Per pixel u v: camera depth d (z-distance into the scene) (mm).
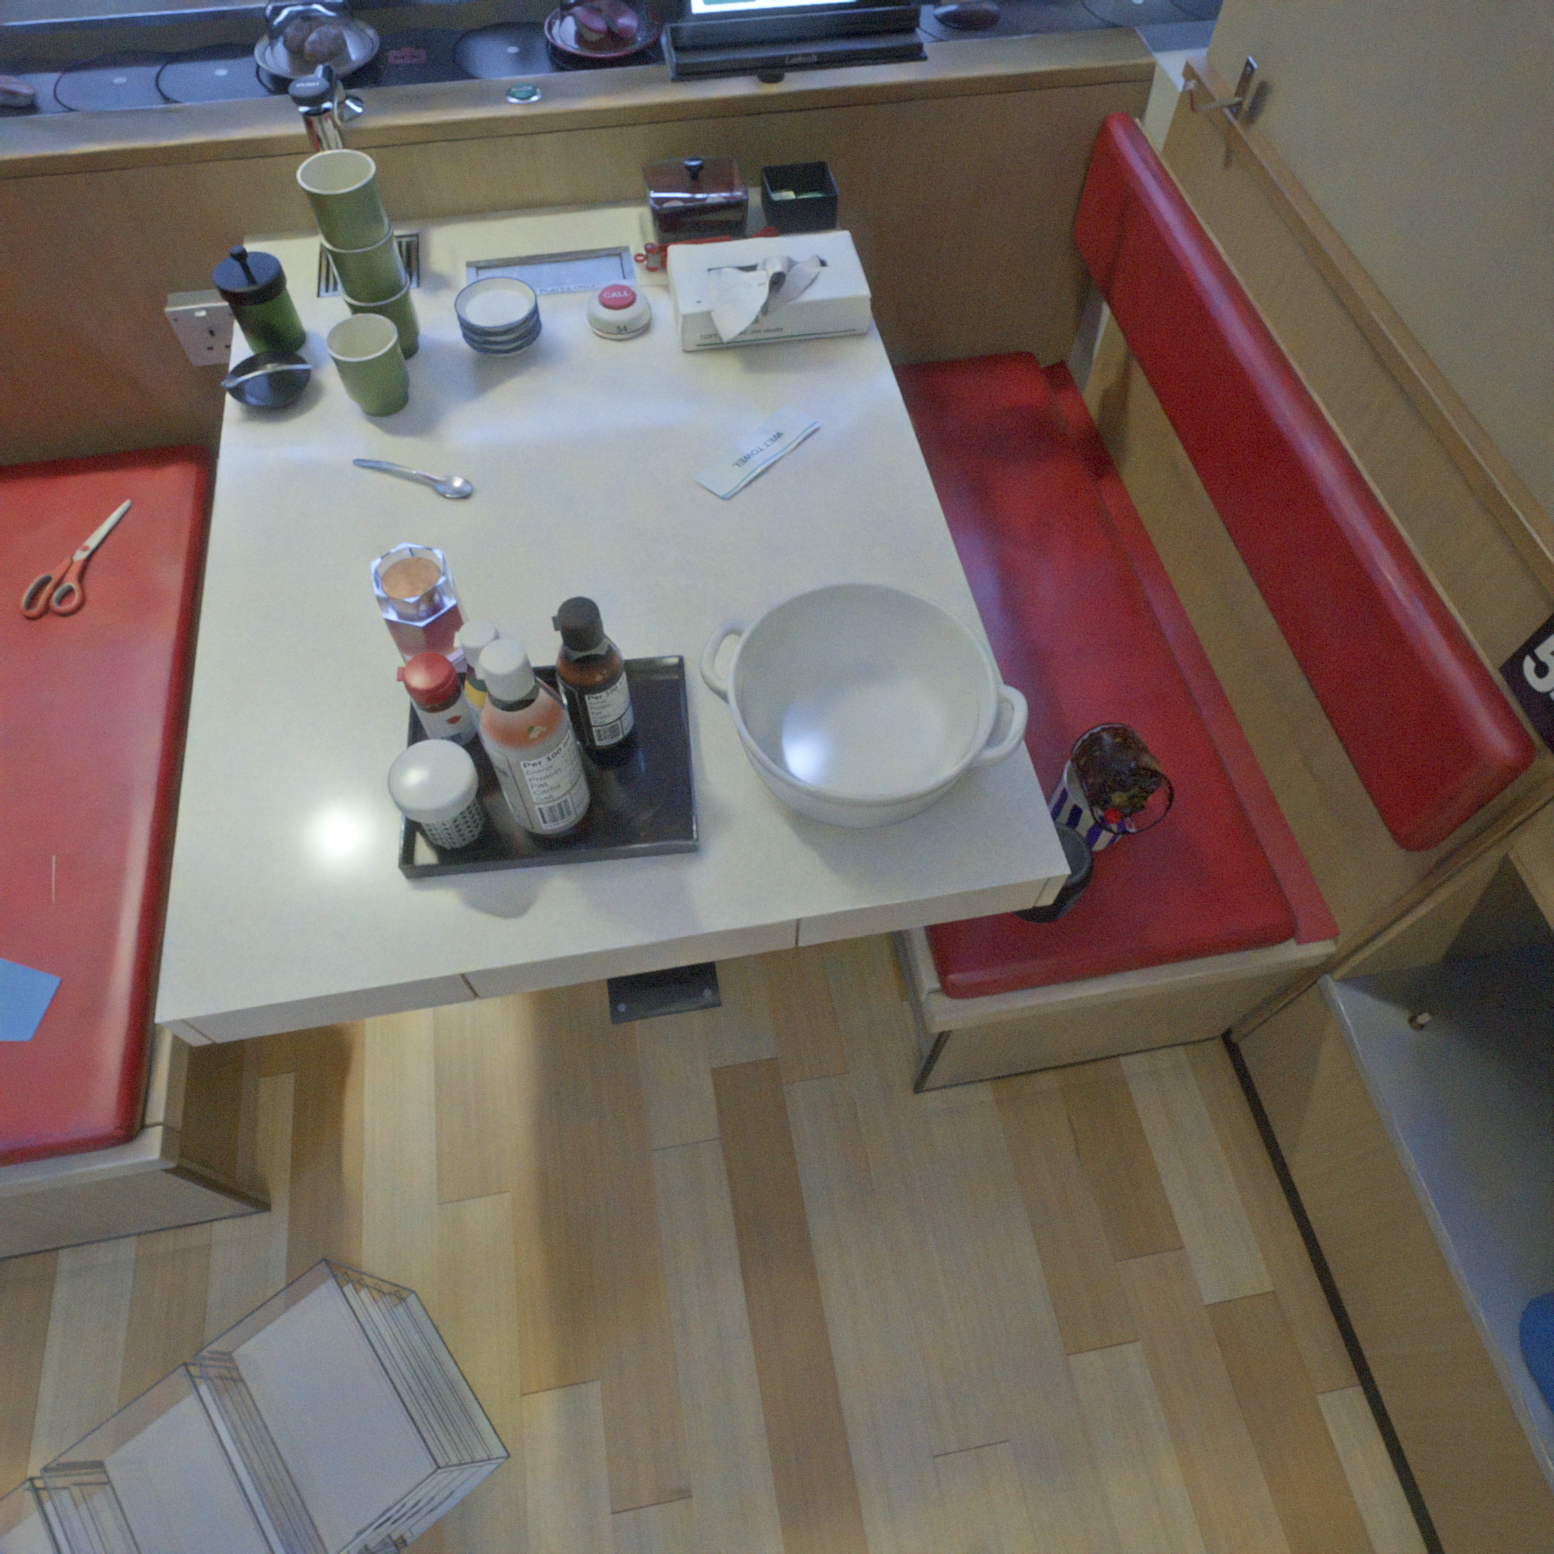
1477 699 903
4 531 1444
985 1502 1252
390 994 855
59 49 1354
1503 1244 1093
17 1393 1297
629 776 932
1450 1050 1196
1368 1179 1224
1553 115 819
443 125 1261
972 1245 1394
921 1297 1362
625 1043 1524
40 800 1234
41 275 1325
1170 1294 1367
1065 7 1440
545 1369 1316
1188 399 1256
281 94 1310
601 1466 1266
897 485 1120
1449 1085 1176
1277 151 1144
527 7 1407
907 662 968
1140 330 1343
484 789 923
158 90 1312
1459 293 933
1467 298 925
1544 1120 1157
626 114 1287
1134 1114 1482
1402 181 978
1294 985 1305
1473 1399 1102
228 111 1260
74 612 1374
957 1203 1420
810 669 975
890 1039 1531
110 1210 1264
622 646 1009
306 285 1278
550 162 1319
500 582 1047
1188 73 1243
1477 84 883
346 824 909
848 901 878
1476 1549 1132
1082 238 1465
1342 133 1044
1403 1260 1183
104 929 1155
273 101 1272
